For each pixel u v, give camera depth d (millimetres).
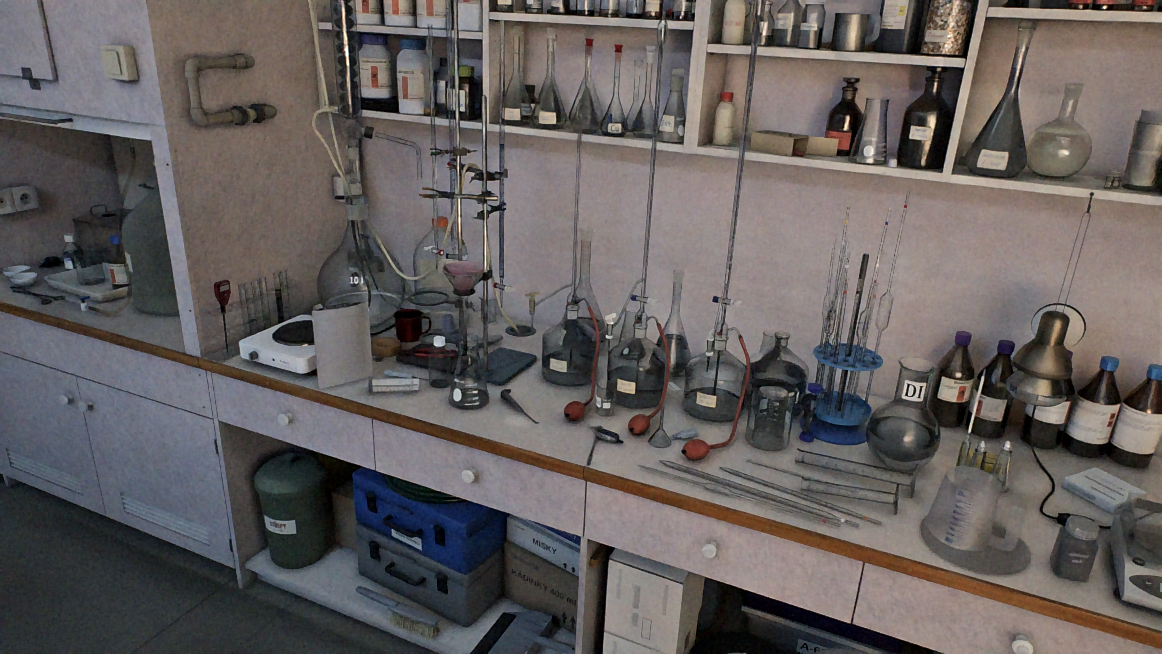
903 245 2064
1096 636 1439
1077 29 1764
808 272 2192
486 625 2320
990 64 1854
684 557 1770
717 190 2225
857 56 1786
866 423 2043
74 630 2361
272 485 2390
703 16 1897
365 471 2404
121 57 1945
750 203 2197
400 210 2716
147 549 2714
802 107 2059
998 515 1683
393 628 2384
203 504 2487
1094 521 1648
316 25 2374
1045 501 1741
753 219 2208
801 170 2111
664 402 2105
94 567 2620
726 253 2274
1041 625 1475
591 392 2092
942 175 1790
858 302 1880
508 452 1862
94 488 2727
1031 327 1859
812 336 2246
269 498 2406
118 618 2413
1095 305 1924
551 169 2422
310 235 2540
